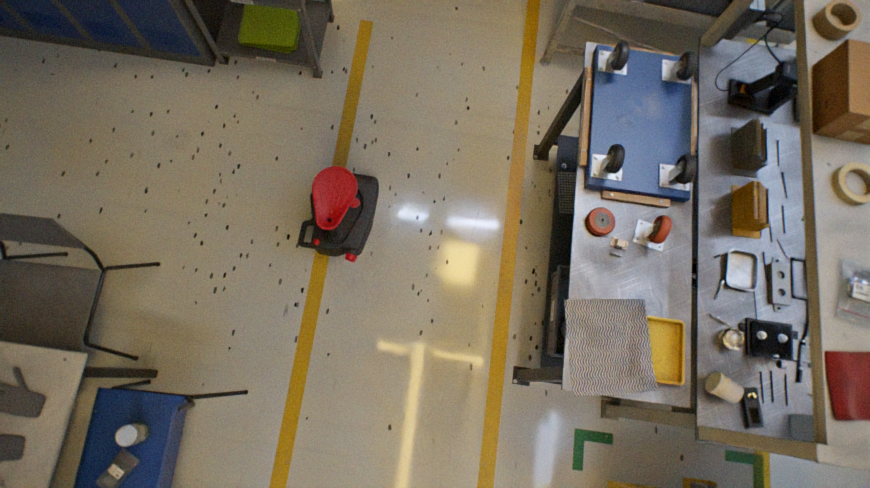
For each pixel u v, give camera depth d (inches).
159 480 67.67
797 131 79.39
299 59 113.30
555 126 101.42
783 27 102.70
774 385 69.88
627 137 76.04
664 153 75.66
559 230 102.83
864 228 56.42
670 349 70.29
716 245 74.38
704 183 76.65
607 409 101.22
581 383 68.86
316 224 102.29
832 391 51.61
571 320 70.85
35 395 71.32
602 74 78.43
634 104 77.41
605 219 73.40
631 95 77.76
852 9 61.17
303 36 103.73
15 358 72.73
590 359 69.58
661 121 76.91
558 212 103.74
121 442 77.50
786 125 79.56
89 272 87.81
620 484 87.00
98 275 87.74
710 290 72.73
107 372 83.38
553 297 97.06
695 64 73.94
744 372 70.14
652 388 68.52
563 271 97.66
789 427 68.62
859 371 52.11
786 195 76.55
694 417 71.47
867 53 55.84
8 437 69.89
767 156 74.37
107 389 83.02
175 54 112.89
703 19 102.69
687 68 74.28
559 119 98.73
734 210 75.39
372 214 104.00
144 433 80.35
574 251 73.30
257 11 113.11
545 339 97.49
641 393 68.91
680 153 75.77
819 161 58.16
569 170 106.04
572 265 72.79
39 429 70.63
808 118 58.40
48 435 70.50
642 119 76.86
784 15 99.73
